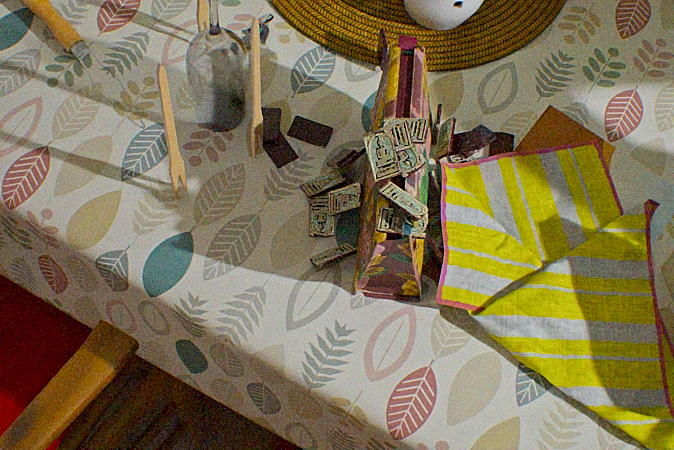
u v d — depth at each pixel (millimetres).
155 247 989
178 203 1012
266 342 955
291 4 1120
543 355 949
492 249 979
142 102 1062
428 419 929
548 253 1007
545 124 1072
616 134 1072
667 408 936
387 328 966
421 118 904
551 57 1111
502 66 1102
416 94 937
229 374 1038
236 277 980
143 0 1119
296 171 1035
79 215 1001
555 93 1091
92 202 1007
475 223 987
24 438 1037
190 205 1012
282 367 951
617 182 1046
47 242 1028
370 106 1072
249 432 1706
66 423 1054
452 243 966
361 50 1096
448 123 1051
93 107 1057
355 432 977
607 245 1004
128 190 1015
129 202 1009
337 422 982
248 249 994
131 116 1054
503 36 1114
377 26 1111
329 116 1065
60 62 1080
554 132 1069
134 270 981
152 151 1037
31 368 1240
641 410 932
